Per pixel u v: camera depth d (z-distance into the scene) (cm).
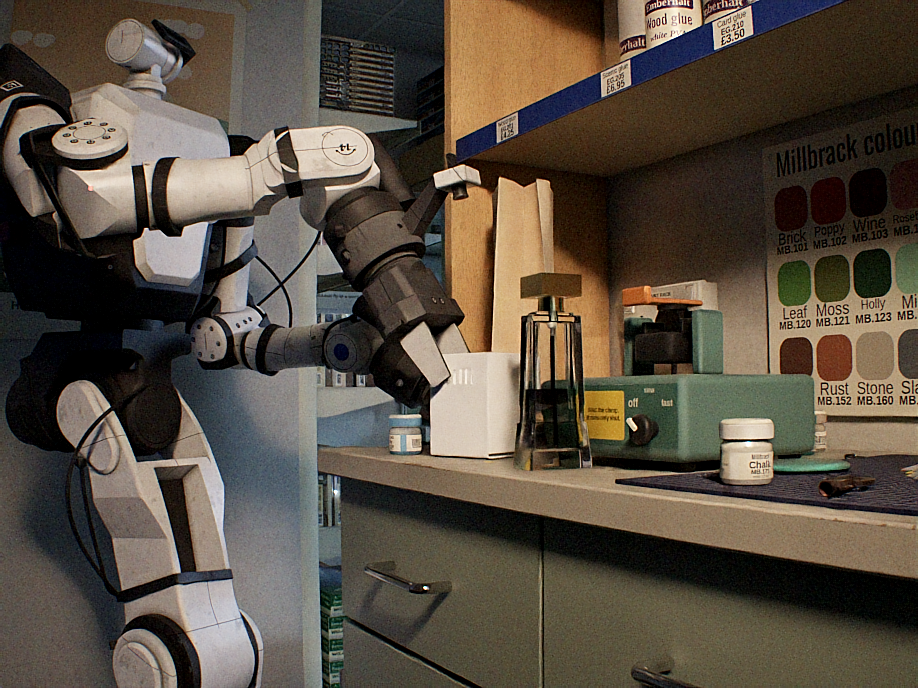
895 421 87.9
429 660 89.5
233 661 116.6
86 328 121.5
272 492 217.4
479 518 79.3
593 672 64.9
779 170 100.5
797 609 49.0
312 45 235.5
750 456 57.1
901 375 86.4
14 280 124.2
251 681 120.7
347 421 371.7
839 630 46.3
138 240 116.9
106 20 201.0
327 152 94.7
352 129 96.8
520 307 102.2
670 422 71.1
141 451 122.8
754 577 51.9
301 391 230.9
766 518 48.7
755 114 97.2
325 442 366.7
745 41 76.0
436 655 85.9
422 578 88.5
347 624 105.0
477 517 79.6
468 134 114.1
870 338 89.8
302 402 230.9
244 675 118.7
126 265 116.1
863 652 44.9
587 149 113.1
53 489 192.5
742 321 106.7
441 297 96.7
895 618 43.3
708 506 52.7
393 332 91.1
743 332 106.5
